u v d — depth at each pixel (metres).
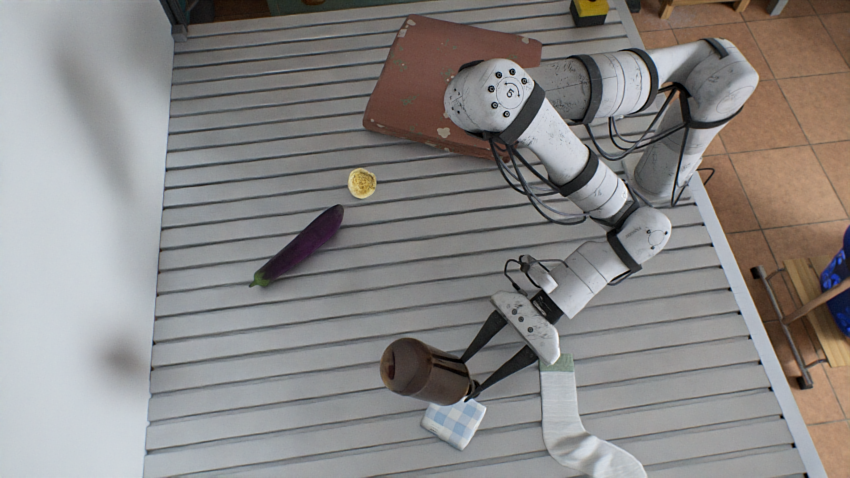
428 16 1.423
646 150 1.130
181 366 1.039
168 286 1.096
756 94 2.385
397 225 1.157
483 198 1.186
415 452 0.962
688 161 1.067
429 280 1.105
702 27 2.557
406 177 1.210
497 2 1.446
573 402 0.998
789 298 1.976
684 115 0.973
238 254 1.127
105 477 0.832
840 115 2.336
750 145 2.267
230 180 1.210
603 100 0.824
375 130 1.251
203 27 1.404
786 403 1.003
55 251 0.778
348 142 1.249
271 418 0.986
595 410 0.994
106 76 0.997
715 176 2.201
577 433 0.974
